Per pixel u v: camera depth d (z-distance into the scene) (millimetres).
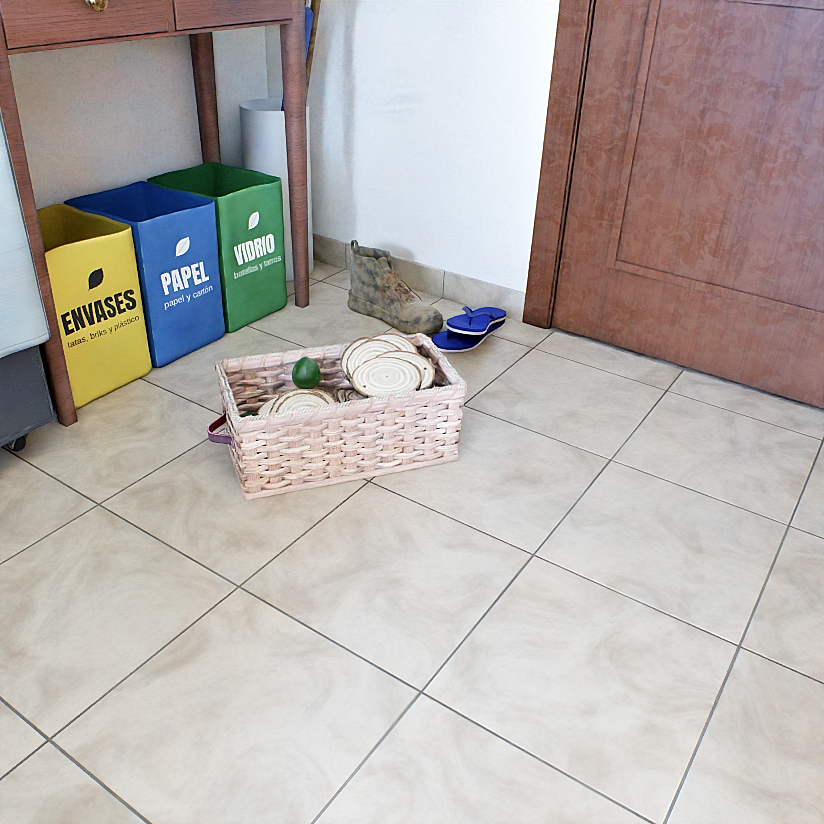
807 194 1551
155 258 1660
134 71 1832
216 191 2050
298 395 1454
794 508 1421
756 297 1688
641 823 905
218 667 1075
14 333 1302
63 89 1701
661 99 1631
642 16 1583
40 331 1337
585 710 1037
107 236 1536
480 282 2067
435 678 1073
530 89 1778
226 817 894
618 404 1711
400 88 1965
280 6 1658
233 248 1850
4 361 1330
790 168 1548
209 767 947
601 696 1057
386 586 1220
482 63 1816
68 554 1253
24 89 1628
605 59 1660
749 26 1483
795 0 1420
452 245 2076
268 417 1310
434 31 1849
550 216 1874
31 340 1329
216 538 1299
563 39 1681
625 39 1620
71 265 1502
